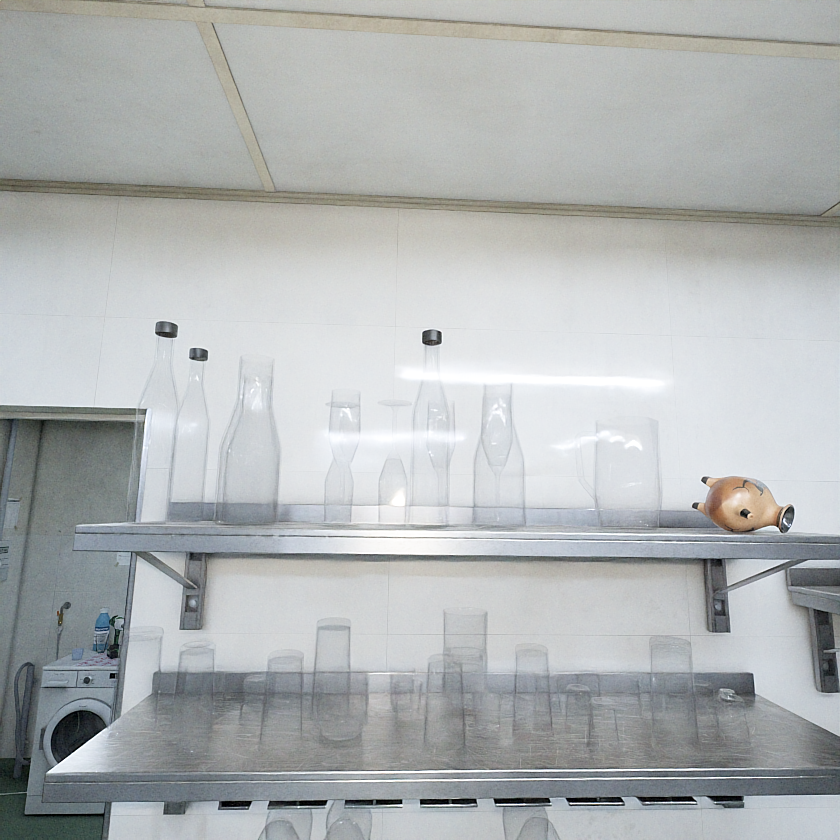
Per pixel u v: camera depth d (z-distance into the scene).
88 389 1.070
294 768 0.698
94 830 3.057
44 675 3.300
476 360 1.122
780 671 1.049
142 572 1.018
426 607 1.035
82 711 3.258
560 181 1.094
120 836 0.943
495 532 0.754
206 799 0.679
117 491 4.029
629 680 1.015
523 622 1.039
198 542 0.730
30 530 3.950
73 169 1.081
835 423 1.141
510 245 1.170
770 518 0.836
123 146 1.009
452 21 0.738
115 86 0.864
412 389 1.105
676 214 1.199
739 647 1.053
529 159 1.027
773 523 0.836
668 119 0.917
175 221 1.139
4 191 1.130
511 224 1.178
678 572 1.071
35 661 3.806
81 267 1.111
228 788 0.682
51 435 4.072
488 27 0.743
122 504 4.015
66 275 1.107
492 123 0.933
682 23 0.737
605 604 1.053
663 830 0.991
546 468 1.092
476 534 0.752
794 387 1.150
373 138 0.976
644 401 1.127
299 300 1.124
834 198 1.137
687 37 0.754
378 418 1.091
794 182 1.085
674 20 0.732
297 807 0.693
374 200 1.164
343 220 1.159
